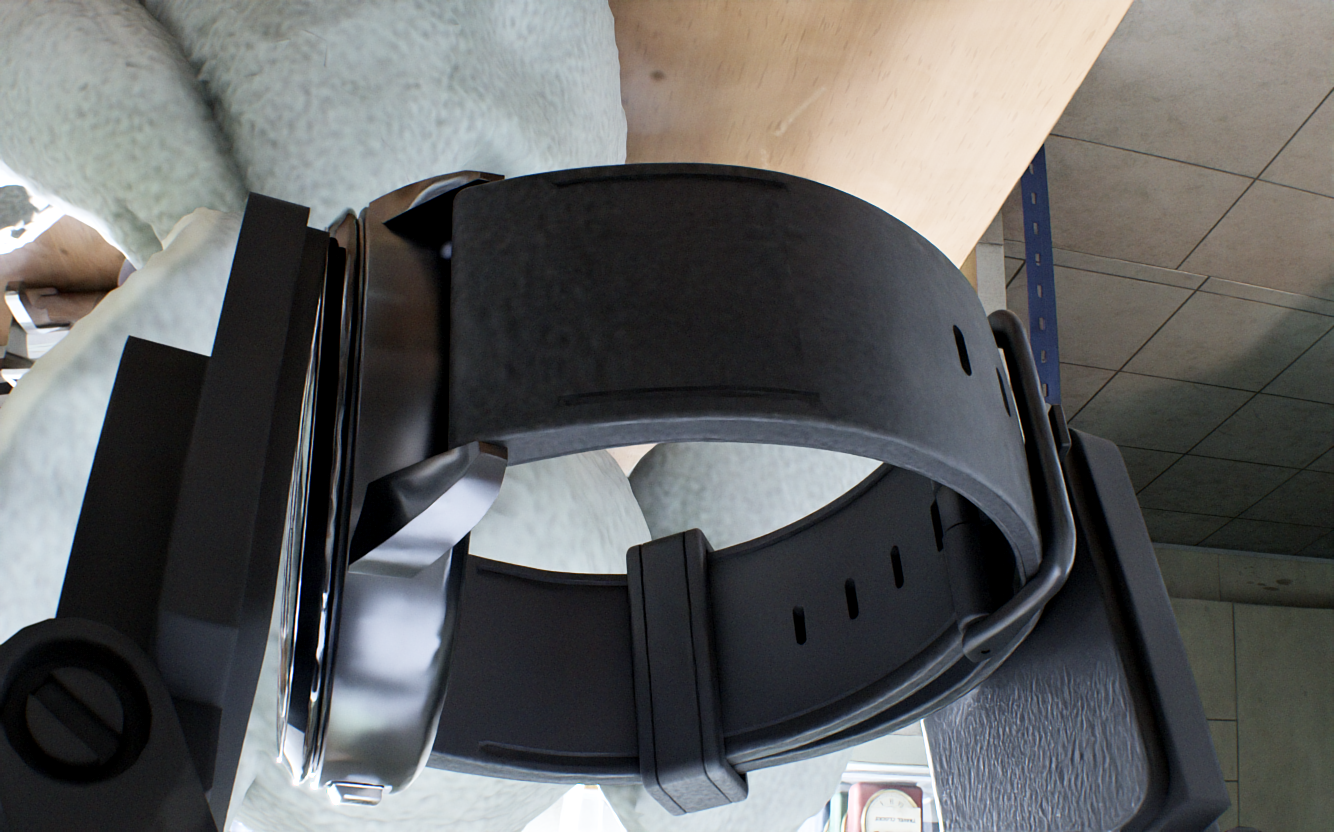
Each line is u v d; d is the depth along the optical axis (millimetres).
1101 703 112
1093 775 111
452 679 138
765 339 98
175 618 79
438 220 109
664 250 101
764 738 138
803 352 98
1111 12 323
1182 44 1709
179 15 259
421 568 97
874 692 132
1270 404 2674
